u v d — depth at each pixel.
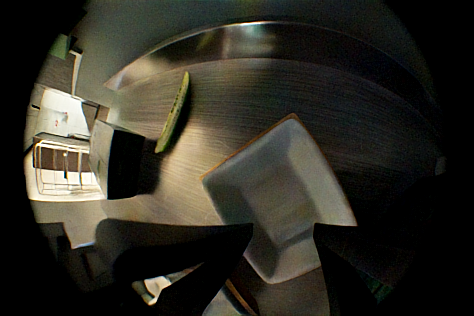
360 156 0.098
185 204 0.154
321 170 0.073
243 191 0.111
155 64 0.174
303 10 0.071
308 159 0.081
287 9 0.077
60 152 0.740
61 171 0.757
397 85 0.060
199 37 0.117
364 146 0.097
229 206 0.095
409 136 0.065
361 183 0.095
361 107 0.101
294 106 0.127
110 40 0.104
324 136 0.114
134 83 0.244
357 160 0.099
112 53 0.145
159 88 0.199
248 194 0.109
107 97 0.446
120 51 0.148
